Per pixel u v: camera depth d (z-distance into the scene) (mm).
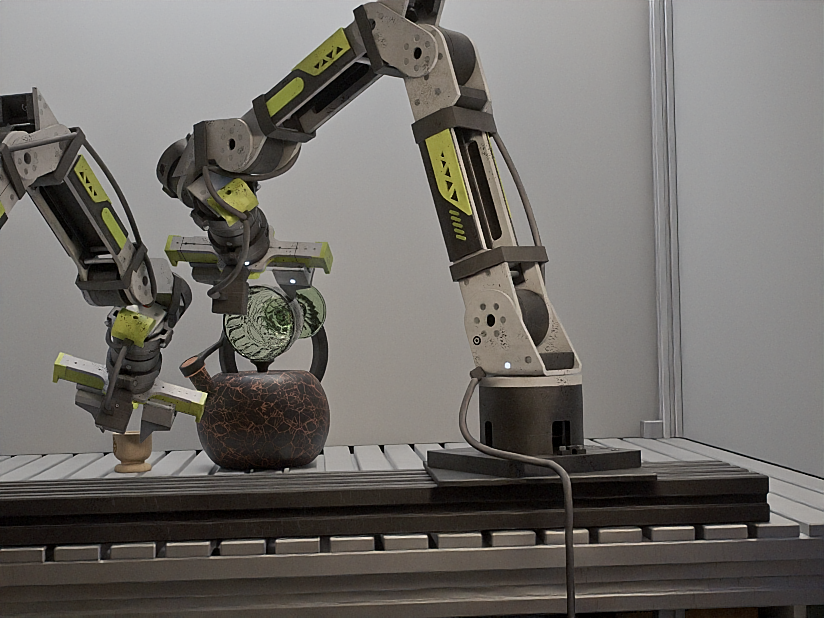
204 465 1936
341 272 2211
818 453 1615
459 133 1402
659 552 1244
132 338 1689
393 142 2220
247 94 2207
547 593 1256
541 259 1352
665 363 2210
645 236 2242
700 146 2077
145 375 1737
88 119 2191
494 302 1313
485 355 1319
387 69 1396
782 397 1736
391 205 2218
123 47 2196
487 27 2231
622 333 2237
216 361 2198
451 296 2221
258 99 1481
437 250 2221
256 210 1569
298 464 1869
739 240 1897
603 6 2243
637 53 2245
